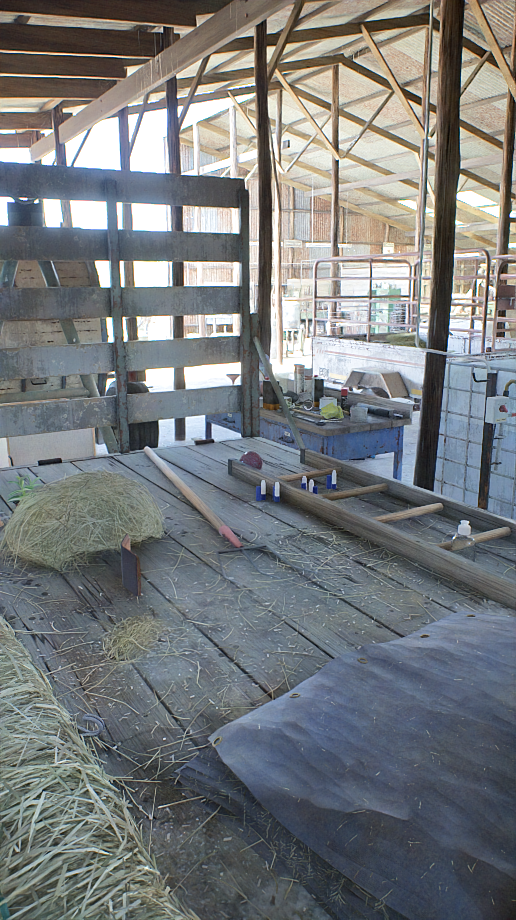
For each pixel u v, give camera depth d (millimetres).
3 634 854
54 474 2918
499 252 9382
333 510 2275
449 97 3953
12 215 2838
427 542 1940
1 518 2369
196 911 877
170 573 1913
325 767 1032
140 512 2050
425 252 6732
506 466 4465
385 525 2078
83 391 3196
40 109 9744
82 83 8153
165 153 18132
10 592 1798
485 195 17856
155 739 1213
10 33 6145
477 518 2215
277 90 13434
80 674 1417
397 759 1044
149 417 3303
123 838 542
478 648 1338
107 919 457
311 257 20995
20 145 11126
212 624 1617
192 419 8911
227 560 2003
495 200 18129
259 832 993
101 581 1865
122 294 3112
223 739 1115
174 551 2070
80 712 1291
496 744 1066
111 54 6579
